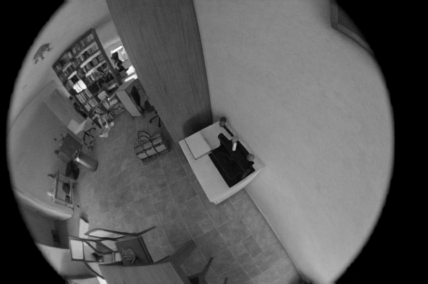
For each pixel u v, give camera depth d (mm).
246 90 552
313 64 173
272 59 303
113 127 2629
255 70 415
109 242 1028
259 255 815
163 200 1441
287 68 271
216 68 682
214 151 722
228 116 914
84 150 2420
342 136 167
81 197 1544
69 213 1154
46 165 978
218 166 752
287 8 104
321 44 106
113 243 1029
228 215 1216
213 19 384
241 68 486
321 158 277
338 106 155
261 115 545
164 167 1733
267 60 326
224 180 706
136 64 552
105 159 2042
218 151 706
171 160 1784
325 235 223
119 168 1850
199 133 937
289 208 578
